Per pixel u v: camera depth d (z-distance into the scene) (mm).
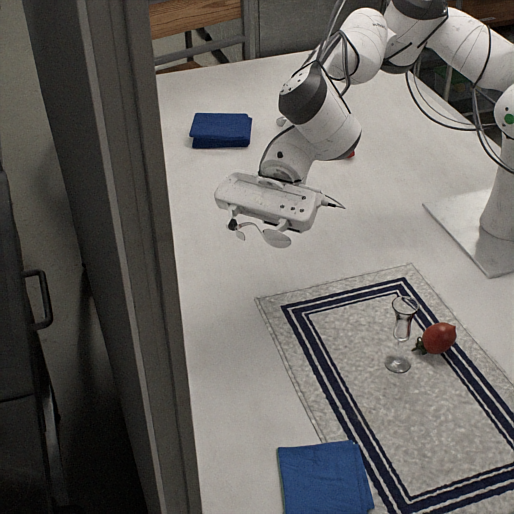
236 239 1817
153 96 533
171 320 664
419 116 2286
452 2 3455
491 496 1239
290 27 3483
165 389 726
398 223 1853
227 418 1385
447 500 1235
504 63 1614
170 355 689
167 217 598
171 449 769
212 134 2144
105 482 2119
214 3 2634
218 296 1654
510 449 1311
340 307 1611
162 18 2555
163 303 650
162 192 583
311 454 1305
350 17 1609
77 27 509
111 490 2098
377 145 2155
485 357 1485
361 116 2295
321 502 1232
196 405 1411
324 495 1242
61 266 2893
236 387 1444
